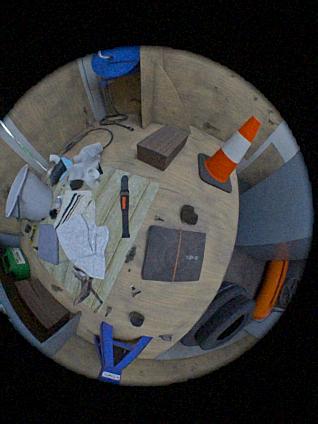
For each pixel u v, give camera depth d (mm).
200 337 190
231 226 354
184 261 299
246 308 149
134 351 124
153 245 316
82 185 412
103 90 349
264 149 240
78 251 281
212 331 166
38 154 345
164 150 333
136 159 443
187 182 408
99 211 378
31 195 234
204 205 380
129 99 476
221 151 284
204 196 391
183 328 232
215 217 366
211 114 362
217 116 346
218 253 327
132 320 227
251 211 458
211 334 151
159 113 455
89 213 365
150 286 306
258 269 465
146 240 350
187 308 270
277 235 167
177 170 424
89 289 292
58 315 169
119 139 496
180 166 431
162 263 300
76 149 500
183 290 296
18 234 345
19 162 208
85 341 164
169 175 416
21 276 189
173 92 247
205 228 356
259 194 380
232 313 182
